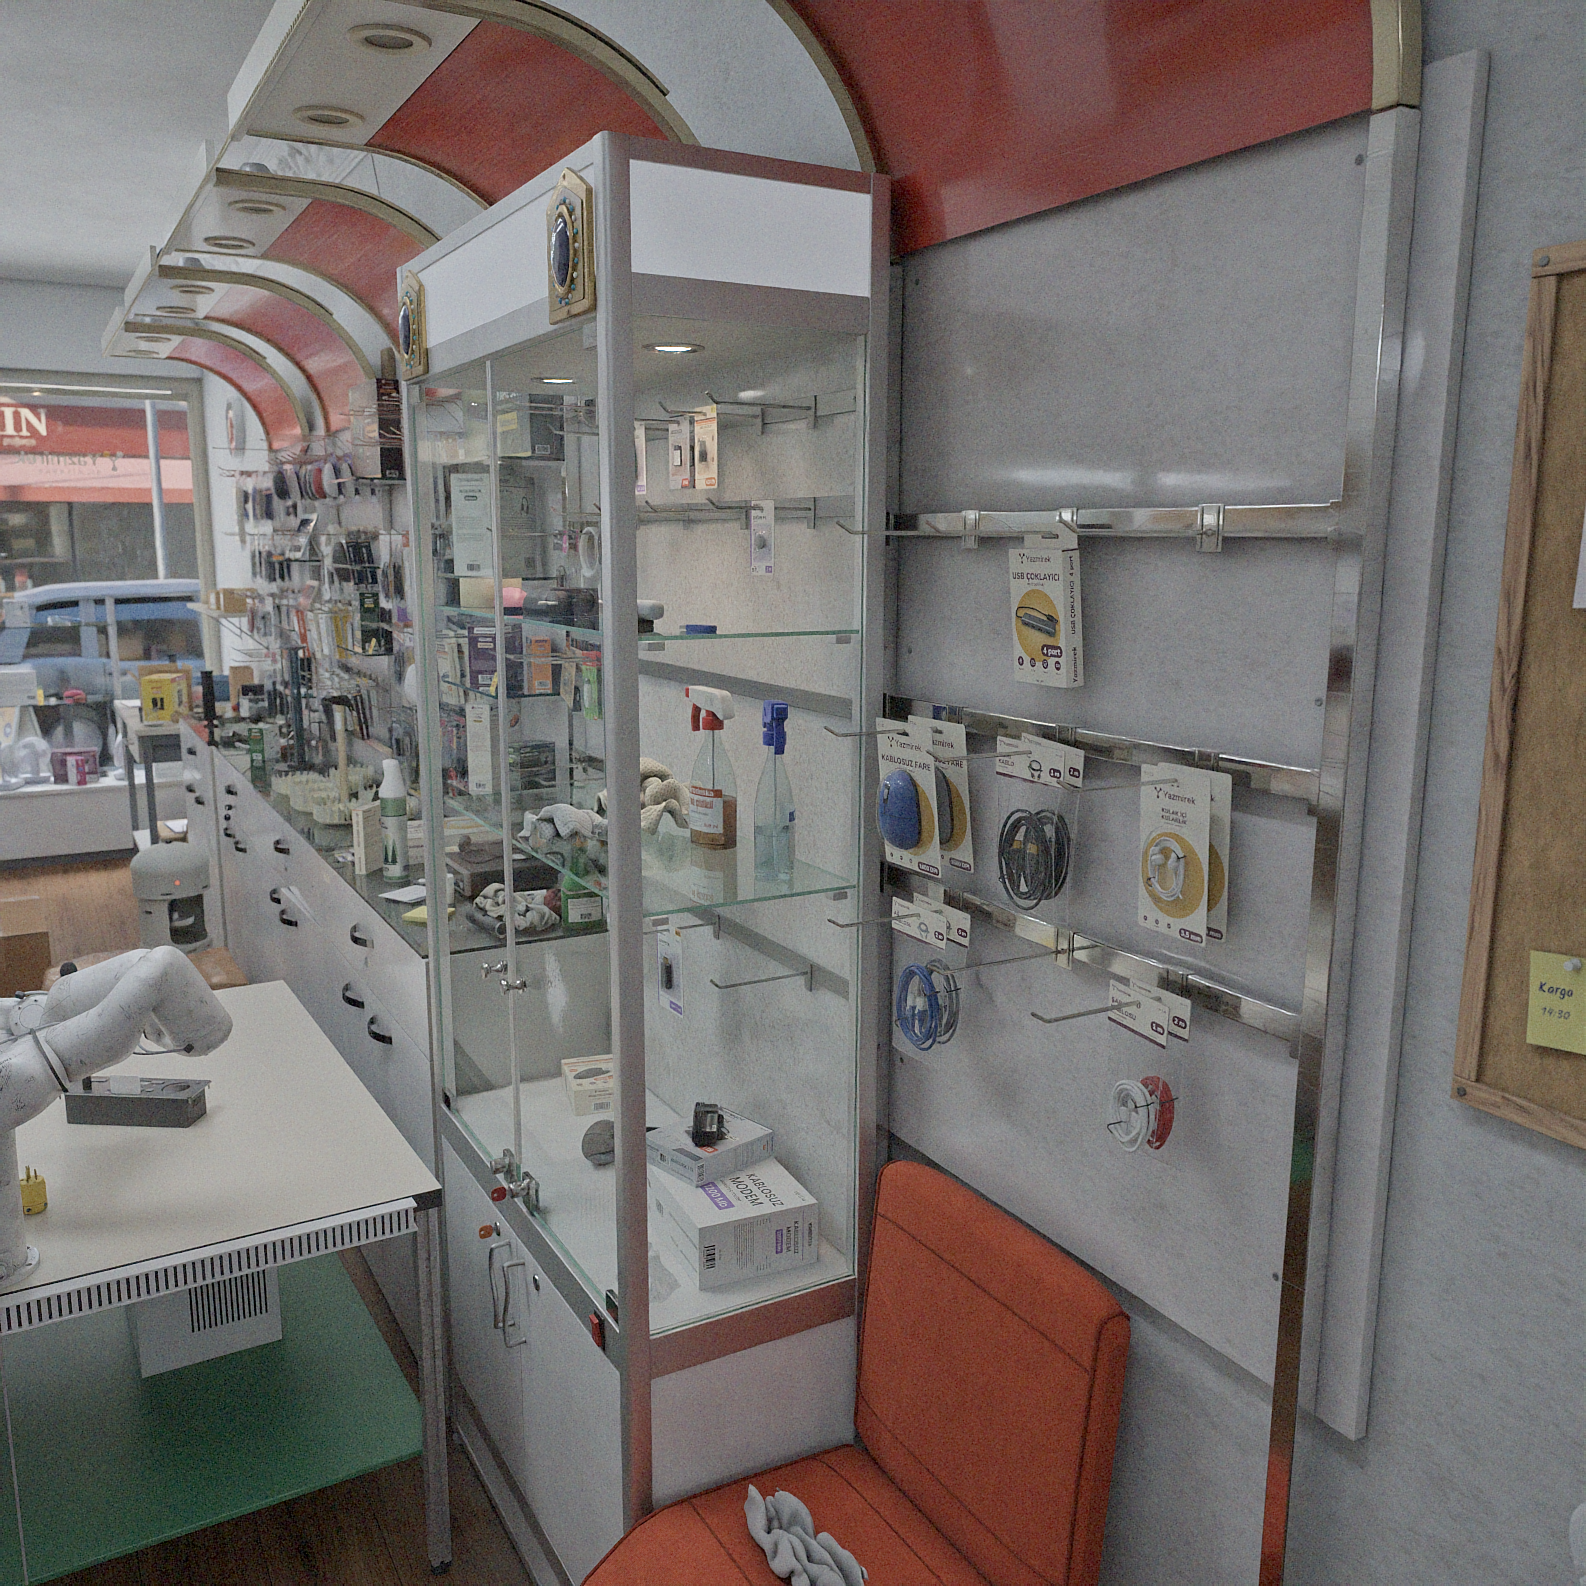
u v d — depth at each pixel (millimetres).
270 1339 2639
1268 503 1306
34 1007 2068
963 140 1602
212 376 7359
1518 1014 1141
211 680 5434
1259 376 1302
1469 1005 1173
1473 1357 1218
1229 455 1342
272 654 5574
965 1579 1695
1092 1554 1565
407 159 2571
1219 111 1290
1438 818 1201
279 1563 2383
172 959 1936
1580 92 1042
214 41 3716
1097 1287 1567
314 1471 2276
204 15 3531
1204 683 1396
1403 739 1201
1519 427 1090
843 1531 1770
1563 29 1049
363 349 4413
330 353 4326
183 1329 2550
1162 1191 1515
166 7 3479
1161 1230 1522
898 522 1807
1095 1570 1572
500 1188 2125
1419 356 1156
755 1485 1861
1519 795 1123
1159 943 1485
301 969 3707
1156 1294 1538
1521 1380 1179
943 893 1792
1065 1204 1664
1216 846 1356
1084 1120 1620
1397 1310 1283
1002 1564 1659
